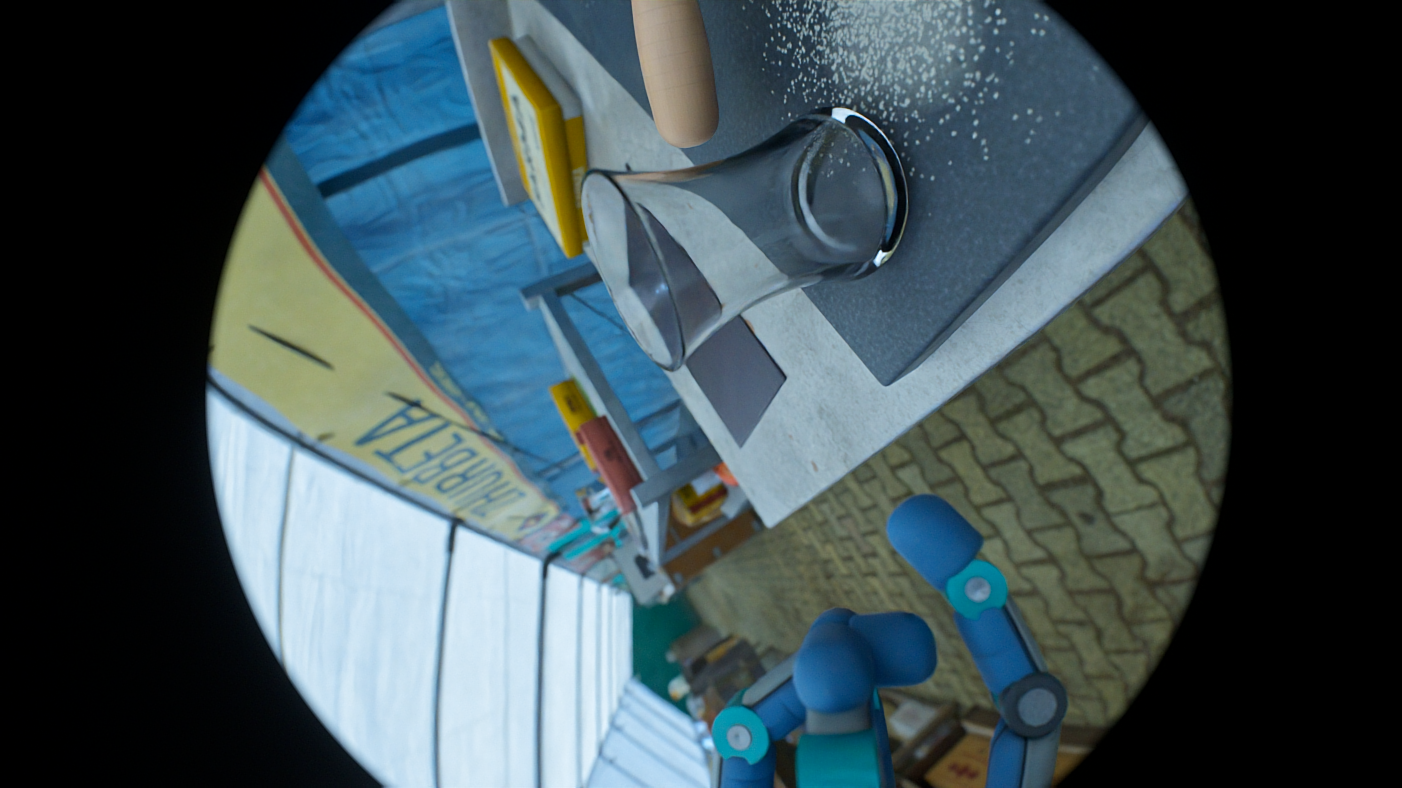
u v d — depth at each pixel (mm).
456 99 749
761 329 313
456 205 921
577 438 991
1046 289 136
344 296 821
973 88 104
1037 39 84
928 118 120
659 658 13919
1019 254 119
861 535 2178
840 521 2304
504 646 2589
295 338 813
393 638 1474
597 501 1015
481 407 1414
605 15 241
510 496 2092
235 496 820
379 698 1324
